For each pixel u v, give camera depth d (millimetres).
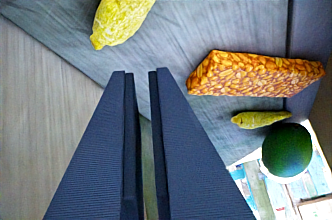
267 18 182
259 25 187
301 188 1744
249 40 200
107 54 182
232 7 166
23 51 157
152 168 282
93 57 182
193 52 200
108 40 144
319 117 350
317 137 397
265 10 174
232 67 202
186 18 166
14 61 148
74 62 183
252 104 316
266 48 215
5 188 119
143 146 278
